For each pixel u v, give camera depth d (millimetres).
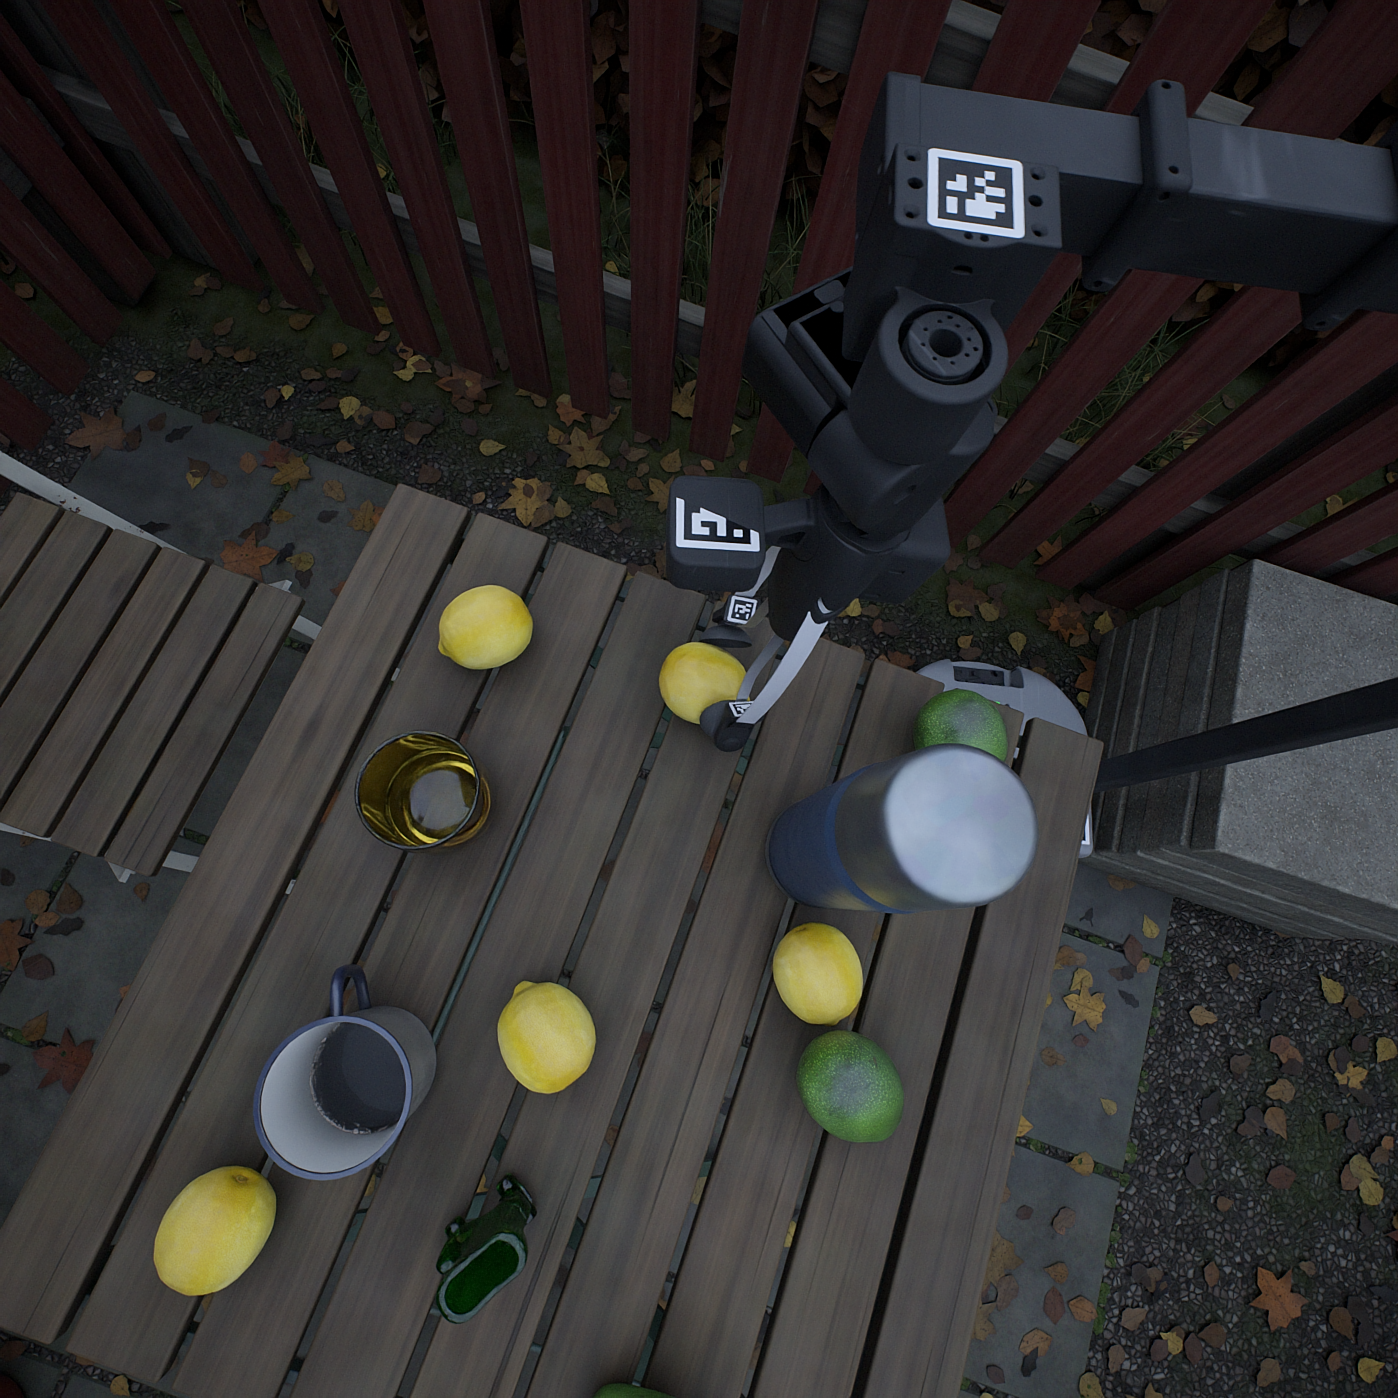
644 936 540
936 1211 515
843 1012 496
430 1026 515
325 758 550
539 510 1397
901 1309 499
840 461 293
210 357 1414
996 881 306
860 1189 514
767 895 555
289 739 551
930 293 242
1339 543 1054
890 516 323
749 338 304
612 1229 495
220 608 844
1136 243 266
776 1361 485
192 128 1066
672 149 847
